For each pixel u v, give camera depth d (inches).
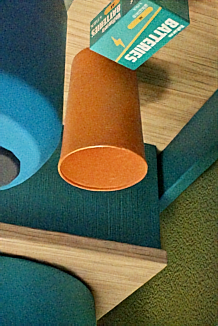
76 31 22.49
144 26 20.45
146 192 27.30
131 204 26.70
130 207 26.60
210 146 24.77
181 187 27.39
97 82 21.94
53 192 25.54
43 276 24.71
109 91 21.71
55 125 11.74
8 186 12.76
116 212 26.22
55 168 26.14
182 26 20.45
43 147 11.71
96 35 21.25
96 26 21.47
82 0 21.21
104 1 21.25
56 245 24.22
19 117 10.91
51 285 24.77
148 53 21.57
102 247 24.92
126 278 26.93
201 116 26.03
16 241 23.73
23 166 12.08
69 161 22.58
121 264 25.60
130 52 21.53
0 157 11.53
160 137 28.32
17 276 24.10
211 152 24.94
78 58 23.14
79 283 26.30
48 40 11.88
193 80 24.83
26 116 11.01
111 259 25.16
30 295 23.92
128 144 20.72
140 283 27.44
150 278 27.01
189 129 26.85
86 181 22.84
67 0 13.93
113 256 24.96
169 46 23.15
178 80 24.84
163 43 21.14
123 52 21.54
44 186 25.52
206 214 25.62
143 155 21.30
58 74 12.02
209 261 24.65
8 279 23.86
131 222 26.25
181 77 24.68
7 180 12.26
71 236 24.64
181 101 26.01
